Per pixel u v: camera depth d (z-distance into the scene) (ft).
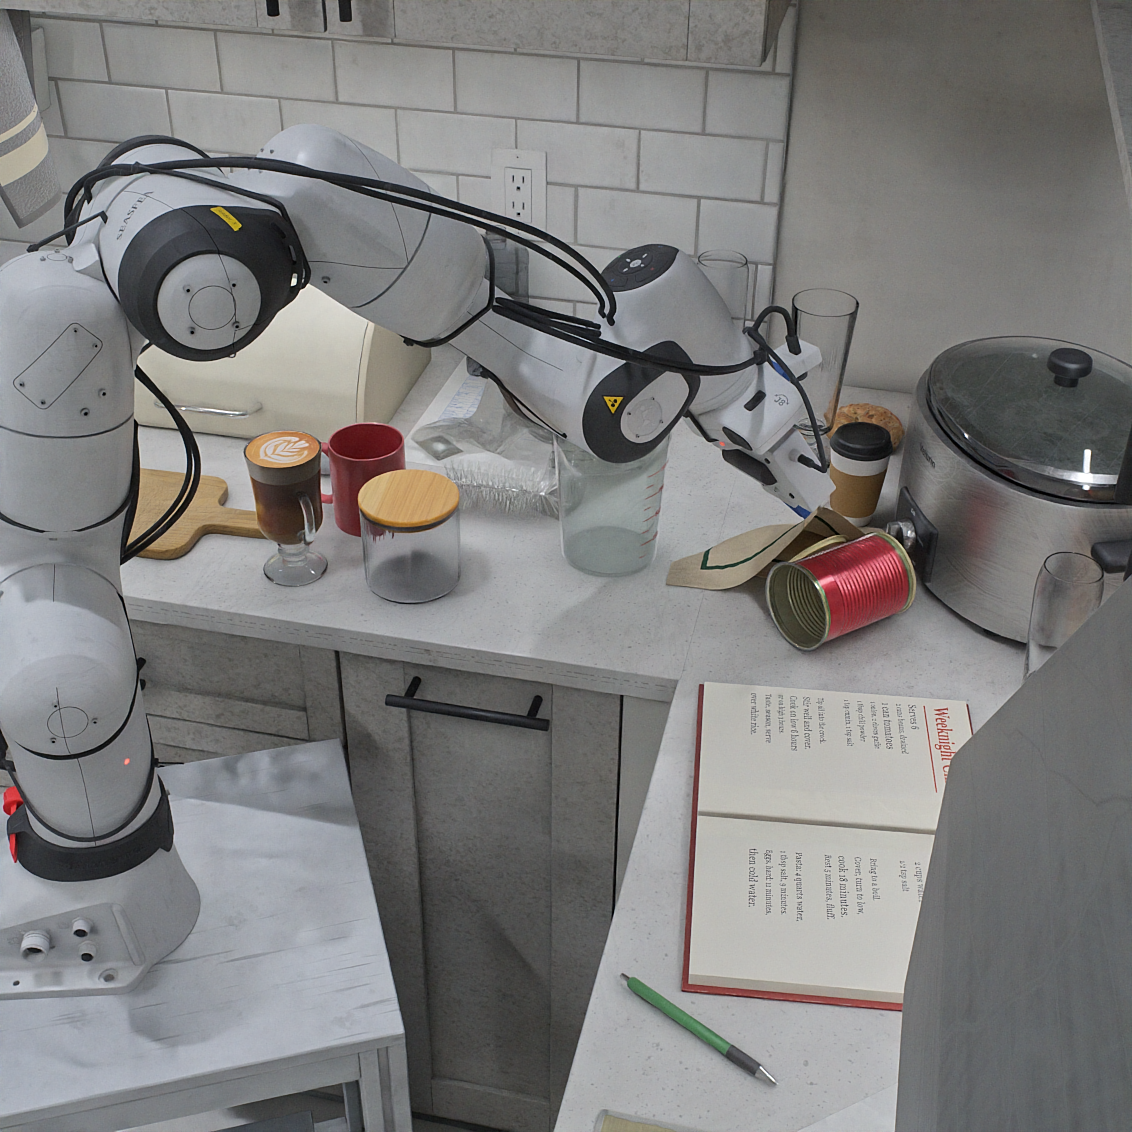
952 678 4.745
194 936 4.492
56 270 3.385
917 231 5.914
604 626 4.950
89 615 3.709
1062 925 0.528
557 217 6.201
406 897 5.741
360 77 6.058
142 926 4.321
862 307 6.140
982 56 5.500
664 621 4.976
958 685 4.717
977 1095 0.522
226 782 5.037
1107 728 0.573
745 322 6.269
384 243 3.534
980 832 0.627
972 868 0.616
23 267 3.385
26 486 3.527
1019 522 4.606
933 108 5.641
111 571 3.961
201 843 4.806
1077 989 0.499
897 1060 3.568
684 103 5.818
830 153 5.822
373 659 5.106
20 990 4.286
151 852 4.272
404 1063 4.295
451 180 6.215
